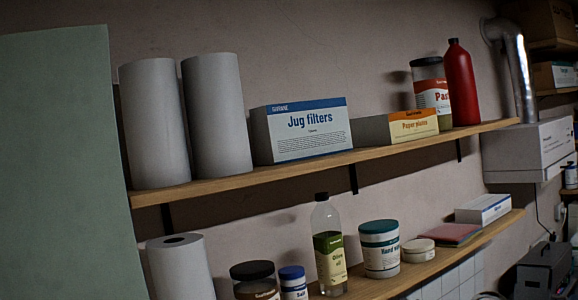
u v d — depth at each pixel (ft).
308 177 3.440
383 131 3.073
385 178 3.908
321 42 3.606
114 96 2.651
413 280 3.053
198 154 2.475
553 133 4.375
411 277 3.072
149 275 2.687
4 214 1.370
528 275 4.453
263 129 2.829
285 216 3.300
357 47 3.830
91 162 1.596
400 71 4.125
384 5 4.085
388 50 4.054
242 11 3.212
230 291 3.001
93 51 1.621
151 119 2.260
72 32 1.571
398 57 4.126
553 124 4.394
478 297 3.939
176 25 2.915
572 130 4.847
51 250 1.468
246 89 3.191
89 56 1.611
